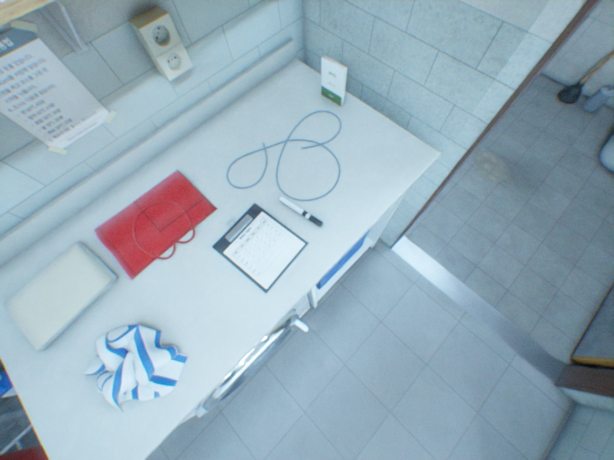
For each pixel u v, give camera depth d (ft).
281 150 2.575
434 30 2.000
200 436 4.187
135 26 1.792
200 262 2.177
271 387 4.407
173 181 2.423
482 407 4.199
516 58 1.760
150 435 1.743
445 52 2.050
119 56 1.910
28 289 2.069
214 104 2.685
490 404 4.211
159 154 2.609
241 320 1.995
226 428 4.215
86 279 2.083
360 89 2.943
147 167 2.555
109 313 2.048
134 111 2.230
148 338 1.872
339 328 4.714
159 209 2.329
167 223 2.274
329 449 4.067
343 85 2.528
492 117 2.130
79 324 2.025
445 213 5.476
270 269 2.122
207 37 2.263
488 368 4.399
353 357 4.532
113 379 1.649
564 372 4.296
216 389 2.555
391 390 4.330
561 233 5.228
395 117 2.857
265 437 4.152
